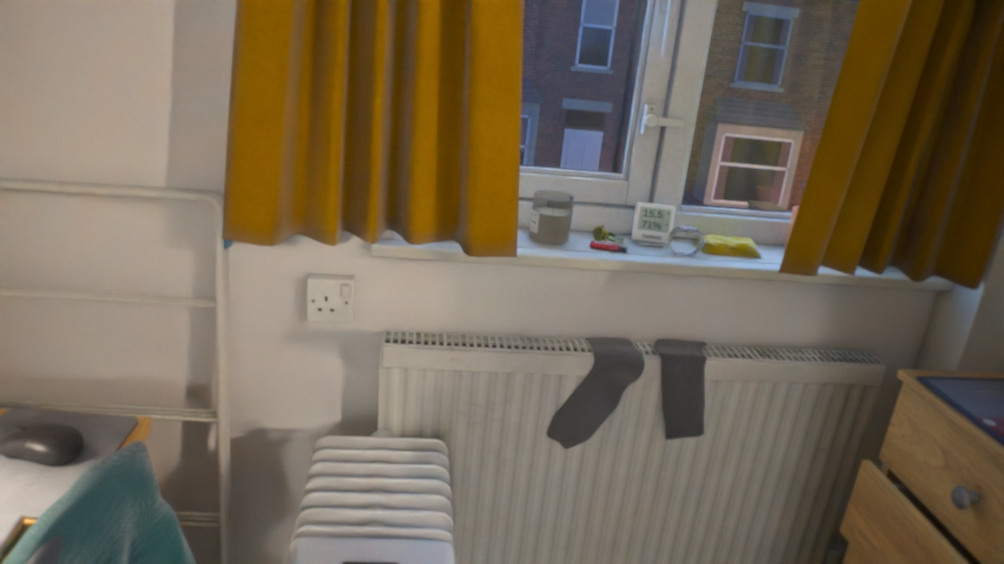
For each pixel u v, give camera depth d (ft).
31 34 3.803
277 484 4.941
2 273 4.244
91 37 3.842
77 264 4.272
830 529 5.175
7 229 4.156
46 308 4.347
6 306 4.317
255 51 3.468
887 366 5.093
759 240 5.116
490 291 4.593
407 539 3.388
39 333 4.398
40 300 4.326
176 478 4.850
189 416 4.406
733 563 5.196
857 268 4.800
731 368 4.603
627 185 4.936
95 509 2.372
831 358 4.779
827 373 4.691
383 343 4.328
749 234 5.092
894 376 5.130
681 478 4.874
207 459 4.821
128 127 4.028
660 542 5.073
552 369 4.478
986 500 3.300
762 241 5.121
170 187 4.170
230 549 4.701
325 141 3.766
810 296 4.831
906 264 4.503
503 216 3.922
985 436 3.314
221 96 4.022
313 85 3.738
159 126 4.044
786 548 5.195
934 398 3.665
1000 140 4.067
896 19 3.696
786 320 4.877
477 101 3.665
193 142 4.094
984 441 3.309
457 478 4.696
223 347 4.275
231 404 4.695
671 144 4.810
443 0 3.632
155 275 4.344
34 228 4.170
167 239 4.275
